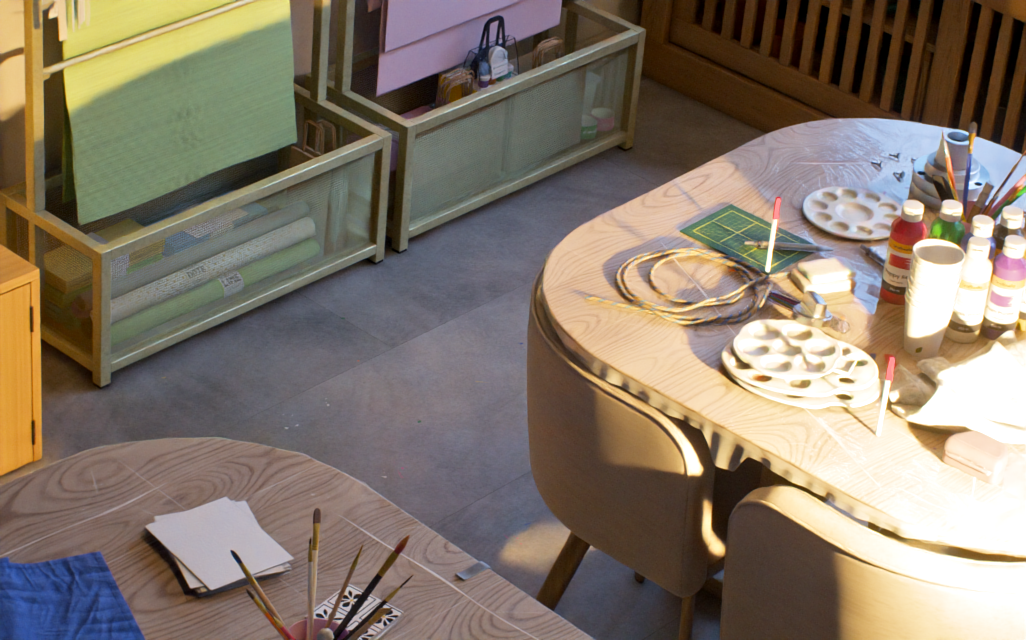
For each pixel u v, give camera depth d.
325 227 5.408
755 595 3.763
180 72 5.149
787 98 6.116
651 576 3.997
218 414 5.017
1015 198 4.098
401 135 5.441
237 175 5.609
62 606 3.291
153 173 5.178
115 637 3.248
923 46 5.813
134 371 5.119
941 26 5.755
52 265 5.045
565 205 5.813
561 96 5.794
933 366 3.892
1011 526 3.603
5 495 3.481
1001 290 3.965
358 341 5.274
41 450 4.834
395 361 5.223
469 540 4.741
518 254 5.616
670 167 6.002
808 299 3.966
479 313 5.401
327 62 5.450
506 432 5.042
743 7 6.265
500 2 5.800
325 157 5.284
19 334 4.666
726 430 3.756
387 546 3.450
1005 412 3.803
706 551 3.958
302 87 5.647
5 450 4.763
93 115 5.021
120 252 4.937
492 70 5.771
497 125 5.699
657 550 3.956
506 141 5.714
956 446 3.698
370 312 5.371
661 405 3.852
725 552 4.020
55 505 3.471
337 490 3.549
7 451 4.768
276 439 4.962
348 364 5.200
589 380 3.906
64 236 4.963
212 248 5.144
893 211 4.329
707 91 6.263
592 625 4.561
